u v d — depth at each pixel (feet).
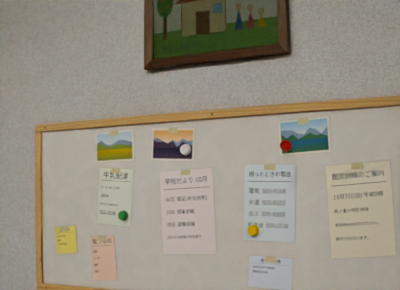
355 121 4.917
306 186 5.065
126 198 5.802
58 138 6.204
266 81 5.297
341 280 4.888
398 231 4.715
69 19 6.271
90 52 6.125
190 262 5.483
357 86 4.951
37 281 6.202
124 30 5.962
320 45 5.105
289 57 5.218
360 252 4.830
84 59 6.152
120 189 5.837
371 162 4.836
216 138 5.442
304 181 5.075
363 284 4.808
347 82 4.989
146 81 5.818
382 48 4.876
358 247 4.840
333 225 4.940
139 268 5.707
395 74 4.820
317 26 5.124
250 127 5.309
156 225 5.654
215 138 5.446
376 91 4.881
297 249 5.065
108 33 6.043
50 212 6.199
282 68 5.240
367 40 4.933
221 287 5.340
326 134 5.010
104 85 6.025
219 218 5.386
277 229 5.145
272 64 5.282
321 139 5.026
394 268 4.709
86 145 6.045
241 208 5.302
